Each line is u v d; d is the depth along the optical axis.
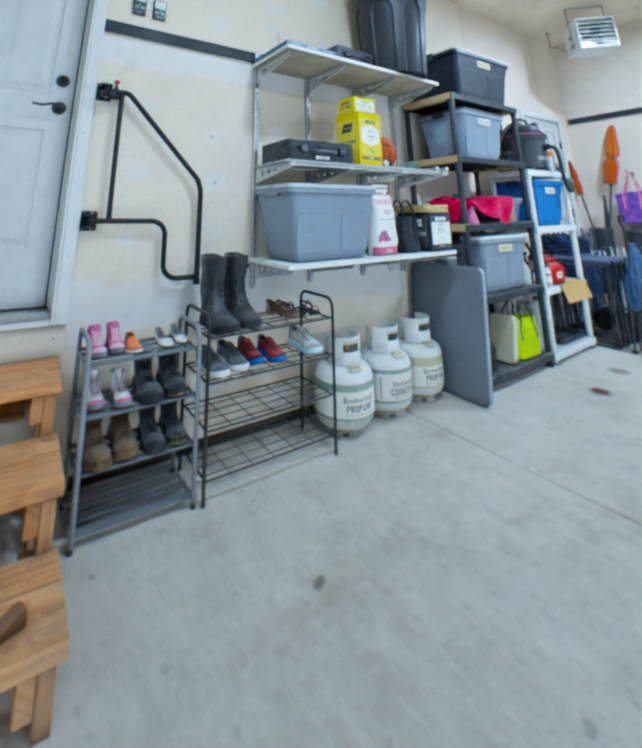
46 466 1.178
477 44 4.197
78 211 1.794
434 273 2.699
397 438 1.937
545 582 1.142
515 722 0.814
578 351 3.081
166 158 2.103
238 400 1.999
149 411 1.581
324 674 0.915
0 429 1.494
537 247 3.050
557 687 0.875
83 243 1.803
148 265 1.930
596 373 2.651
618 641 0.969
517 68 4.565
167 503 1.434
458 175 2.716
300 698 0.866
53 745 0.778
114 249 1.866
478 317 2.378
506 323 2.715
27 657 0.800
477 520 1.394
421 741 0.787
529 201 3.112
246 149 2.371
